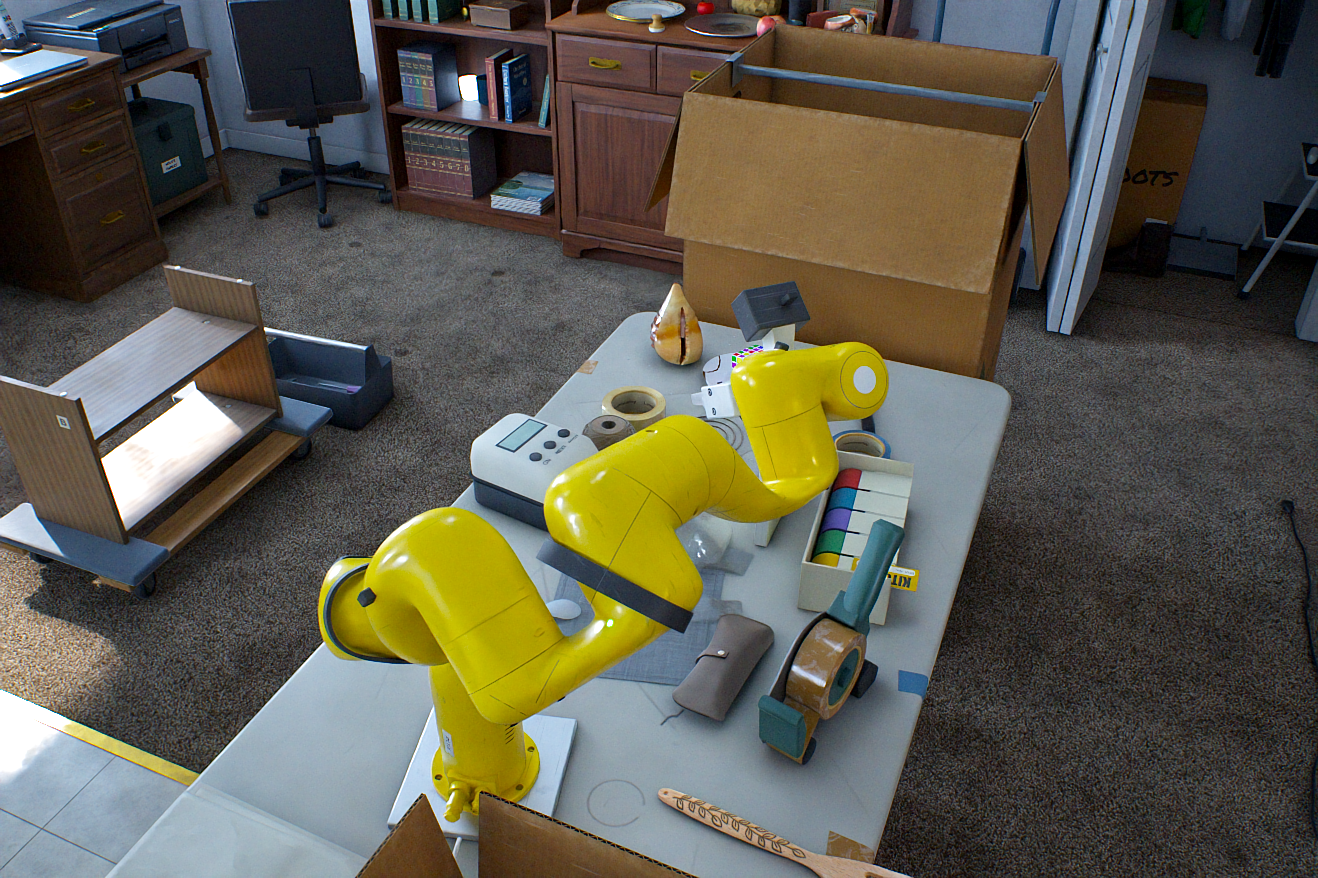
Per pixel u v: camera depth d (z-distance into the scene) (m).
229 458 3.095
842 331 2.180
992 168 1.872
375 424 3.239
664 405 1.874
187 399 3.027
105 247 3.865
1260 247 4.287
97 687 2.397
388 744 1.341
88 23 3.867
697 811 1.248
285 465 3.074
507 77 4.021
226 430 2.905
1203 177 4.237
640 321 2.213
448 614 0.816
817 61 2.444
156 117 4.193
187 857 1.169
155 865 1.160
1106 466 3.094
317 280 3.996
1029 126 1.929
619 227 3.991
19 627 2.541
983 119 2.370
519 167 4.533
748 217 2.043
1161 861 2.054
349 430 3.221
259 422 2.937
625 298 3.894
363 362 3.335
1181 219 4.351
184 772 2.204
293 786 1.288
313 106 4.097
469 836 1.225
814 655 1.291
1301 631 2.563
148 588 2.607
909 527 1.688
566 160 3.930
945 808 2.155
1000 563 2.749
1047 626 2.570
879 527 1.327
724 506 0.951
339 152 4.872
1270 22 3.451
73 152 3.650
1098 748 2.282
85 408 2.517
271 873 1.155
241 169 4.887
